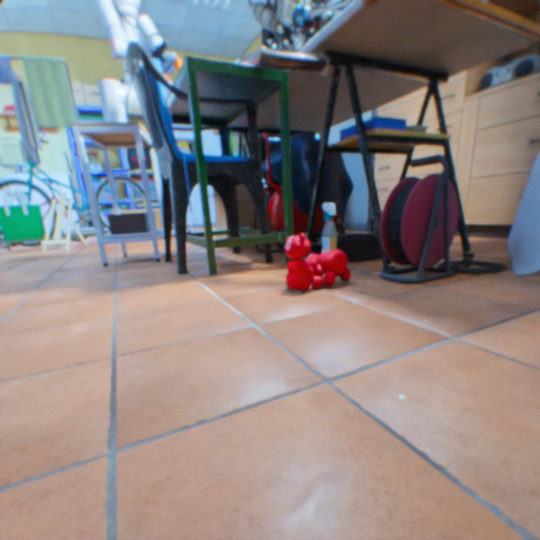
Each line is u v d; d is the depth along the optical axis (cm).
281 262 160.4
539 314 71.6
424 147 241.7
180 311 88.7
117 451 36.9
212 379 51.5
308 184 184.8
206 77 130.3
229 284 118.3
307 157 184.1
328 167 196.0
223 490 30.8
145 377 53.3
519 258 113.3
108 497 30.9
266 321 76.8
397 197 105.1
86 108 480.3
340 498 29.2
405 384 47.0
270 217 203.5
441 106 145.0
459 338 61.5
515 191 192.2
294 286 101.5
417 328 67.5
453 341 60.4
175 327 76.4
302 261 100.5
